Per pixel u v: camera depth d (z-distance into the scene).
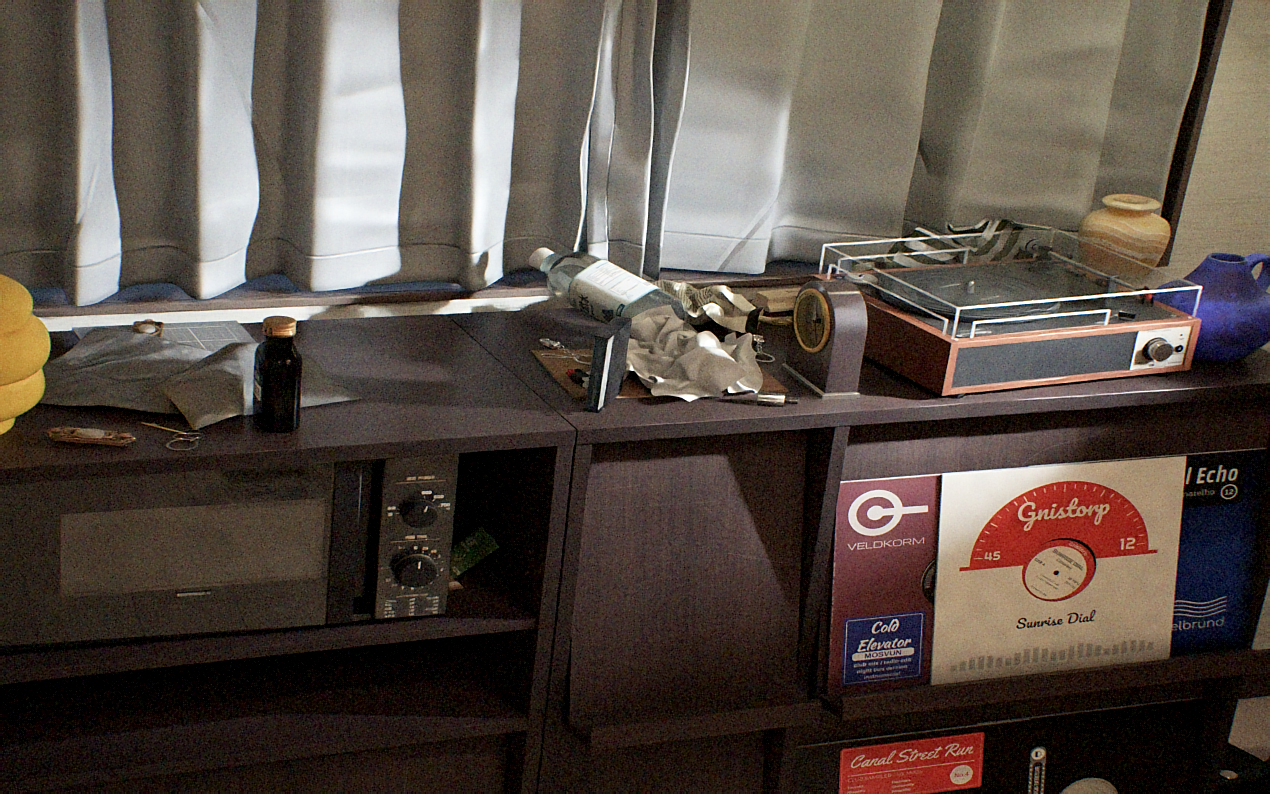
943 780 2.940
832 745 2.865
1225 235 3.277
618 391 2.575
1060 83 3.040
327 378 2.547
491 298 2.909
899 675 2.780
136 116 2.677
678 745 2.794
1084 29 3.008
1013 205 3.112
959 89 3.002
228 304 2.774
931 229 3.086
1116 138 3.163
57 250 2.710
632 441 2.574
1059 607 2.833
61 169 2.625
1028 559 2.799
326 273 2.793
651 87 2.801
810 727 2.856
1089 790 3.036
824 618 2.731
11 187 2.659
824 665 2.749
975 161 3.084
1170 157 3.137
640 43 2.787
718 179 2.947
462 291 2.877
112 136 2.653
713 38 2.869
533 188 2.890
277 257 2.835
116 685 2.653
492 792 2.718
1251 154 3.225
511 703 2.673
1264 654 2.905
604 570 2.606
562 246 2.891
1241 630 2.956
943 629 2.780
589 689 2.641
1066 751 3.004
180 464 2.329
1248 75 3.160
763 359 2.745
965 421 2.727
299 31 2.686
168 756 2.507
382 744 2.584
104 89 2.608
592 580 2.604
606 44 2.784
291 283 2.857
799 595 2.710
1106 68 3.023
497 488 2.662
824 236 3.044
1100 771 3.033
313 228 2.760
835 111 2.975
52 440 2.342
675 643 2.666
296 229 2.794
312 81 2.683
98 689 2.642
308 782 2.628
